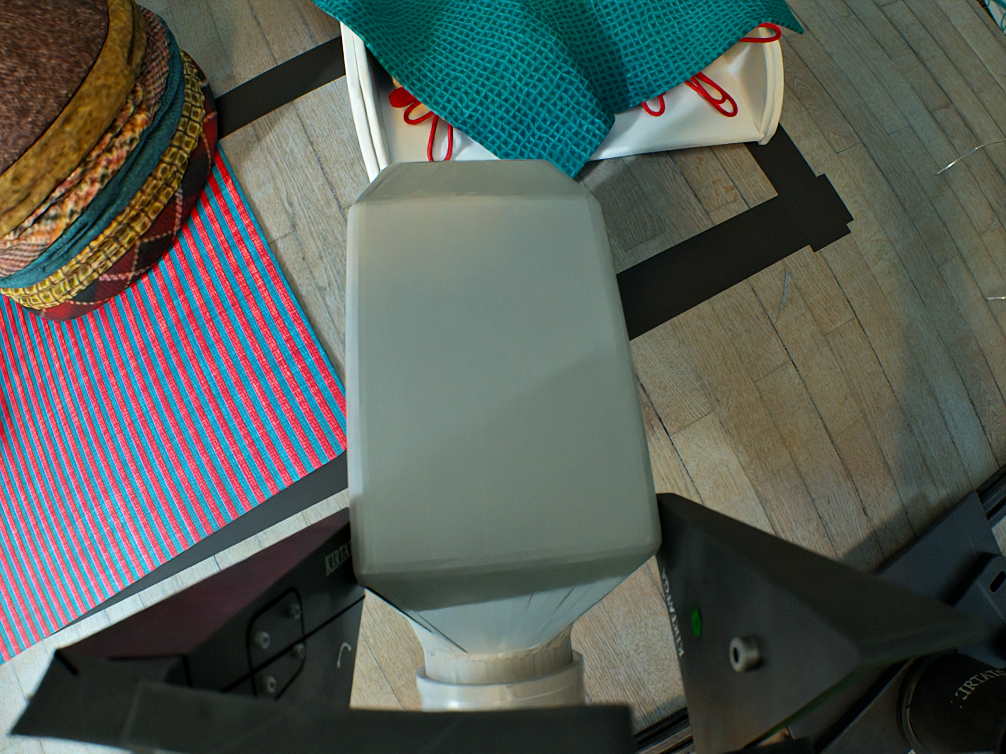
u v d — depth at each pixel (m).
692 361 0.305
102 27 0.209
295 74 0.334
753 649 0.075
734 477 0.295
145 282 0.308
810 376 0.305
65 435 0.292
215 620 0.066
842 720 0.245
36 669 0.269
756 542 0.092
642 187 0.322
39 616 0.272
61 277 0.252
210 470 0.290
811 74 0.341
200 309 0.305
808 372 0.305
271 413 0.296
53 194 0.215
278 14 0.344
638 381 0.303
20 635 0.270
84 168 0.222
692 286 0.312
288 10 0.345
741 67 0.310
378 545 0.119
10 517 0.282
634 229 0.318
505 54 0.287
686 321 0.309
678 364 0.305
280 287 0.307
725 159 0.327
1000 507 0.273
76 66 0.200
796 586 0.069
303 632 0.092
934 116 0.339
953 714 0.207
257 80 0.334
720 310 0.310
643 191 0.322
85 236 0.247
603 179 0.323
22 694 0.266
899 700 0.237
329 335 0.306
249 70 0.336
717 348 0.307
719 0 0.285
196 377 0.299
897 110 0.339
